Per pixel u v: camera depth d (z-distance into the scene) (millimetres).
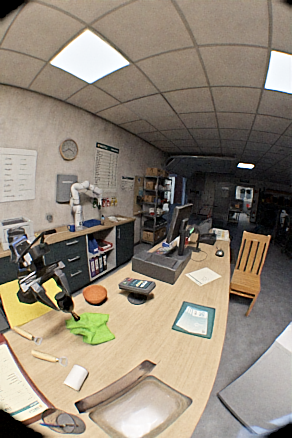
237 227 6605
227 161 4059
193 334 447
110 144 2475
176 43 640
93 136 2094
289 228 3447
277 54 400
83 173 2085
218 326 485
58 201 1772
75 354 304
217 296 693
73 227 1685
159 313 577
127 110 1918
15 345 217
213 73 945
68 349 314
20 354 196
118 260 2517
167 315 567
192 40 581
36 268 282
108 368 284
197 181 9358
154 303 643
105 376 251
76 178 1896
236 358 853
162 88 1336
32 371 161
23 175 1247
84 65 832
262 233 4501
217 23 348
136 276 870
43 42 368
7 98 737
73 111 1633
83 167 2062
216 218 8734
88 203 2274
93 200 2343
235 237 4965
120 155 2778
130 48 708
